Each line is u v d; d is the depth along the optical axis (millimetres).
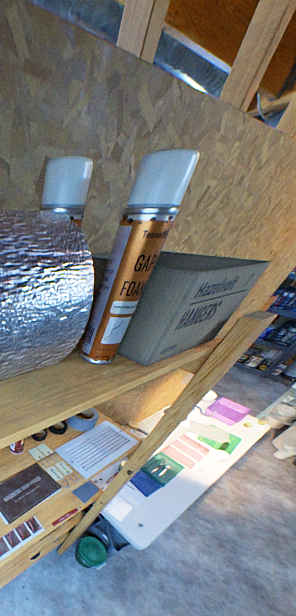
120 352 420
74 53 298
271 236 932
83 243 237
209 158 519
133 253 280
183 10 730
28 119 315
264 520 1905
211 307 374
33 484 625
